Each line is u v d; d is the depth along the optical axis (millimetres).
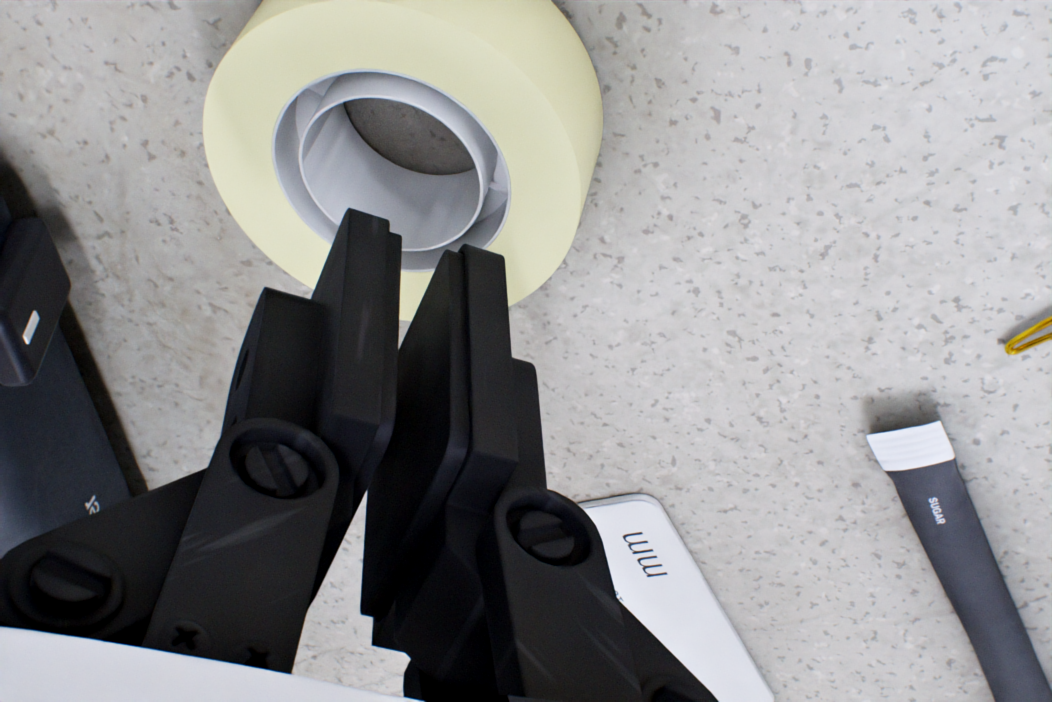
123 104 223
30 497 241
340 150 209
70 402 250
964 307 215
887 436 228
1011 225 204
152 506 128
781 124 200
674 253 220
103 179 235
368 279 155
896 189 204
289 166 202
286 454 133
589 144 194
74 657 99
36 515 243
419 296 209
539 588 132
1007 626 251
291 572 121
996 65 188
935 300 216
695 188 211
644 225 217
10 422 233
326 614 308
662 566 270
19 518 241
